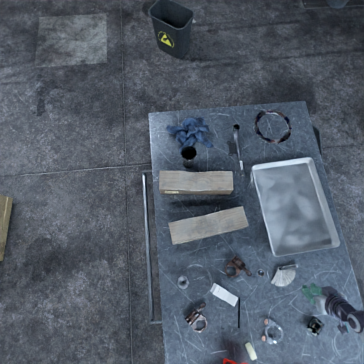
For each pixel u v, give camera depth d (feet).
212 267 3.555
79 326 5.778
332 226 3.676
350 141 7.350
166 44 7.752
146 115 7.470
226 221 3.463
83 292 5.994
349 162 7.149
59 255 6.234
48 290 5.991
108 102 7.577
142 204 6.662
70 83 7.752
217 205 3.825
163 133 4.171
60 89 7.679
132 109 7.521
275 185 3.936
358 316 2.126
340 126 7.494
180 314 3.367
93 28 8.421
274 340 3.245
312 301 2.608
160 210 3.784
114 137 7.232
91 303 5.927
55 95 7.612
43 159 6.985
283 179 3.968
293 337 3.313
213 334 3.305
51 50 8.112
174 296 3.432
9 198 6.336
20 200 6.627
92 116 7.422
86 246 6.312
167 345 3.256
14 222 6.453
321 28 8.630
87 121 7.369
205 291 3.459
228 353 3.243
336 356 3.258
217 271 3.540
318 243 3.682
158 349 5.674
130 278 6.109
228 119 4.276
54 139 7.174
